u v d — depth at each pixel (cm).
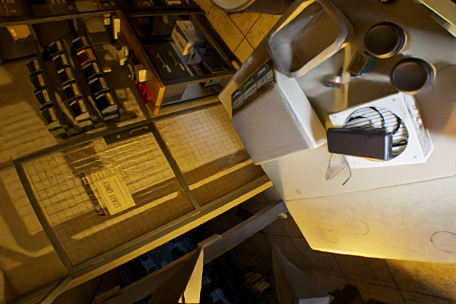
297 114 53.0
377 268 176.1
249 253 415.6
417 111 34.7
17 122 147.6
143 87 173.8
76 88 150.3
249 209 328.5
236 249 467.8
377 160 38.7
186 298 13.7
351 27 38.7
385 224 54.1
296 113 53.1
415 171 42.7
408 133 34.3
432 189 40.9
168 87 164.0
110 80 191.3
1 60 149.1
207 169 202.8
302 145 54.0
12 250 122.0
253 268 439.0
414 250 49.3
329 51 39.2
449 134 34.6
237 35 188.9
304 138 52.6
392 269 162.8
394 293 169.2
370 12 35.5
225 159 213.7
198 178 177.9
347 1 37.5
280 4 85.3
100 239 149.6
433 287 135.7
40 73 145.3
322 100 54.2
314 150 63.8
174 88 179.7
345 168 57.7
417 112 34.6
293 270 15.5
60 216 143.1
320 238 78.9
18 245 124.7
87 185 157.0
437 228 42.6
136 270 993.7
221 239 73.3
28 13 141.4
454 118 32.8
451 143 34.8
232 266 566.8
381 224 55.1
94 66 160.8
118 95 190.2
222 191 201.8
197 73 234.0
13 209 130.3
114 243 152.7
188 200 186.5
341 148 43.9
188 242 984.4
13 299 107.6
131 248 145.6
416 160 34.7
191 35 198.6
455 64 29.2
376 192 52.8
